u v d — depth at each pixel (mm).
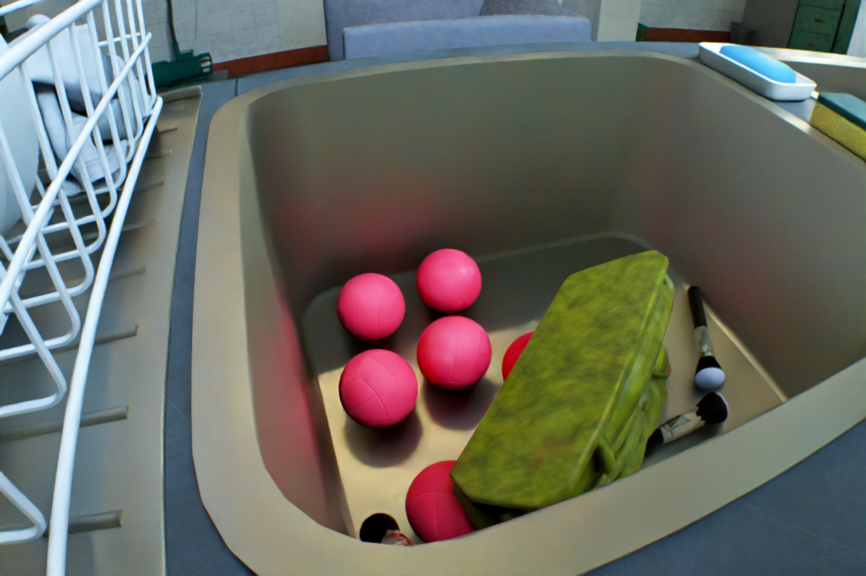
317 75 436
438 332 429
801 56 601
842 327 363
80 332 206
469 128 494
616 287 367
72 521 138
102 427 170
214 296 221
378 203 515
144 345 201
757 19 3726
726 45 484
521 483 265
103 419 171
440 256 501
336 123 451
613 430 296
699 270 537
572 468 257
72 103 275
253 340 214
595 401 288
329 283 553
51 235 265
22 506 101
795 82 438
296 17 3014
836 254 361
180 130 365
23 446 160
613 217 621
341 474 397
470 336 425
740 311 484
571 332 351
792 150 386
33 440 163
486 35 1253
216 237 255
